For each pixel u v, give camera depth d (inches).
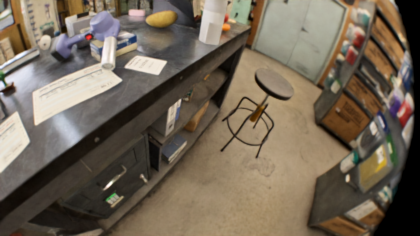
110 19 15.41
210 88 46.96
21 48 91.15
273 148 52.64
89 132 10.51
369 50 21.55
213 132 58.66
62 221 14.69
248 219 33.13
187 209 37.13
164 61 18.61
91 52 19.99
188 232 31.75
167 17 26.40
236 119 64.19
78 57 18.90
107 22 15.20
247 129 60.14
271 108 70.71
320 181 34.90
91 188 18.37
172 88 17.69
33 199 7.72
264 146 53.59
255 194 39.29
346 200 14.37
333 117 51.97
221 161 49.31
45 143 9.20
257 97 76.65
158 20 26.30
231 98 74.50
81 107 12.27
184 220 34.56
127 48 19.59
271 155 50.25
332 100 51.18
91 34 16.24
